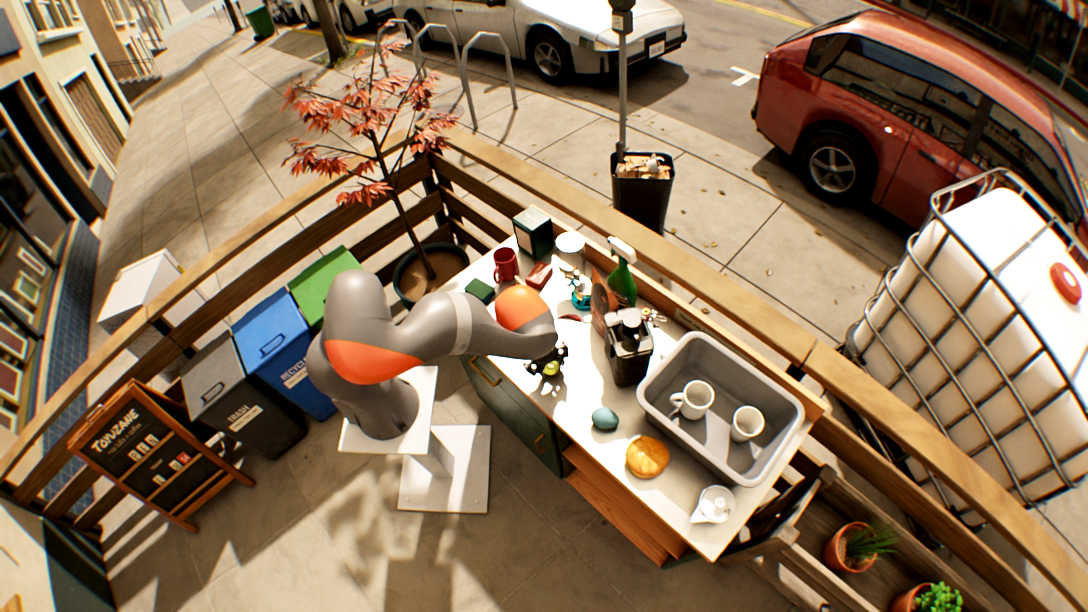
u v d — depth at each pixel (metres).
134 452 1.469
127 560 1.683
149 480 1.564
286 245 1.991
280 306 1.882
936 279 1.175
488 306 1.474
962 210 1.139
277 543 1.800
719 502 0.928
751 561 1.418
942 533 0.881
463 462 2.000
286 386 1.882
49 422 1.278
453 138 2.025
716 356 1.130
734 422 1.022
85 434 1.267
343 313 0.741
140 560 1.693
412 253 2.360
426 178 2.406
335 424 2.205
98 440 1.327
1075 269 0.859
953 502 1.176
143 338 1.989
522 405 1.424
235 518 1.886
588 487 1.786
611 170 2.531
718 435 1.098
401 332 0.805
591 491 1.773
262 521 1.875
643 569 1.609
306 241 2.064
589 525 1.763
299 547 1.787
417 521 1.849
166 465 1.615
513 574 1.664
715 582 1.518
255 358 1.708
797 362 1.112
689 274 1.336
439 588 1.647
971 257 0.973
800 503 1.085
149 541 1.777
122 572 1.628
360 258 2.373
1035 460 0.764
